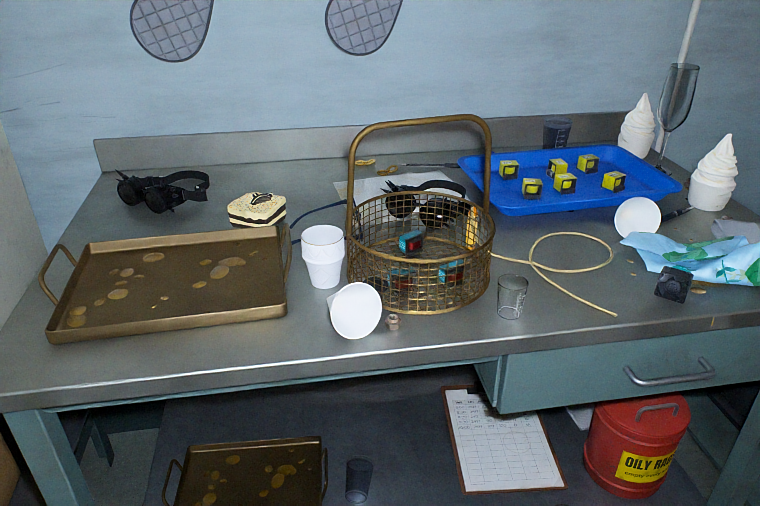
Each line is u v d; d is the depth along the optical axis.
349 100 1.246
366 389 1.470
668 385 0.866
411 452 1.300
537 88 1.305
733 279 0.816
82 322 0.754
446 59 1.236
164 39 1.069
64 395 0.663
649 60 1.315
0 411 0.659
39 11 1.064
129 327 0.728
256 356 0.703
